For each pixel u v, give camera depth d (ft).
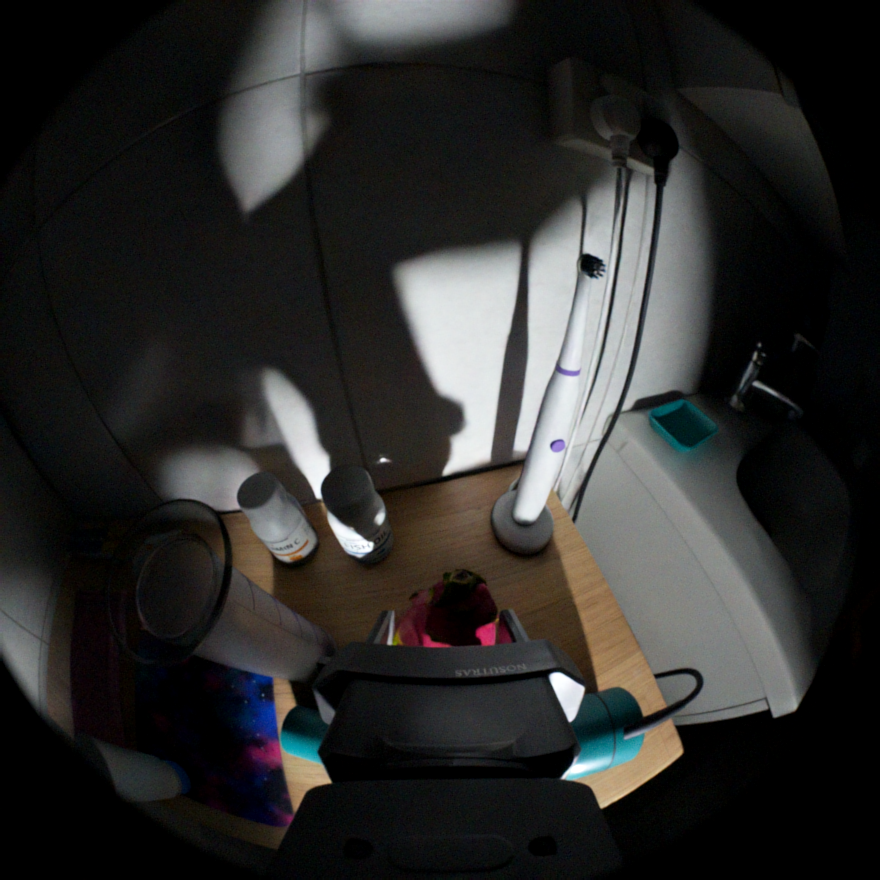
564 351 0.538
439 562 0.862
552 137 0.465
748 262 0.782
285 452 0.896
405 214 0.565
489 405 0.967
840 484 0.511
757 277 0.850
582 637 0.618
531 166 0.529
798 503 0.865
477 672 0.283
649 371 1.060
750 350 0.938
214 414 0.744
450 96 0.394
